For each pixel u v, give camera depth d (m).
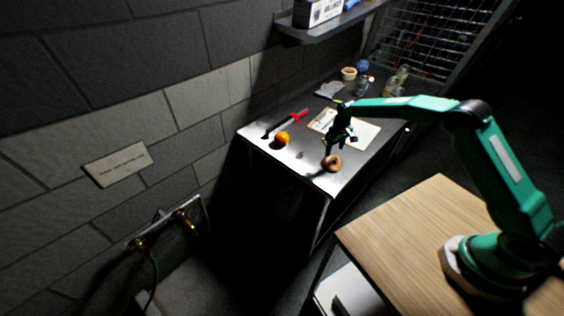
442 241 0.875
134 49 0.742
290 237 1.757
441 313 0.733
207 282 1.517
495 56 3.855
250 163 1.420
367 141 1.233
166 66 0.829
